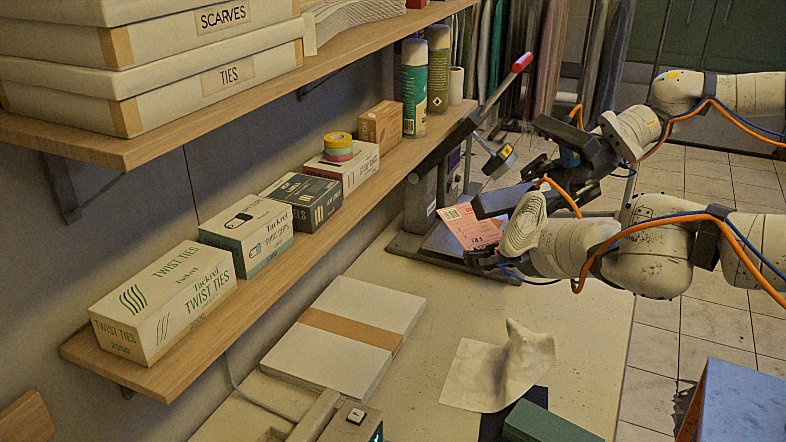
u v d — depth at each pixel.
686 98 0.905
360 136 1.278
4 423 0.688
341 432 0.945
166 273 0.788
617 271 0.556
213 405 1.125
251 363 1.222
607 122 0.859
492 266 0.750
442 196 1.710
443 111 1.562
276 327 1.287
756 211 3.692
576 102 4.774
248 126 1.039
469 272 1.536
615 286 0.594
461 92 1.631
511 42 2.884
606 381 1.197
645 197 0.549
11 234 0.668
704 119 4.530
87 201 0.691
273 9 0.682
